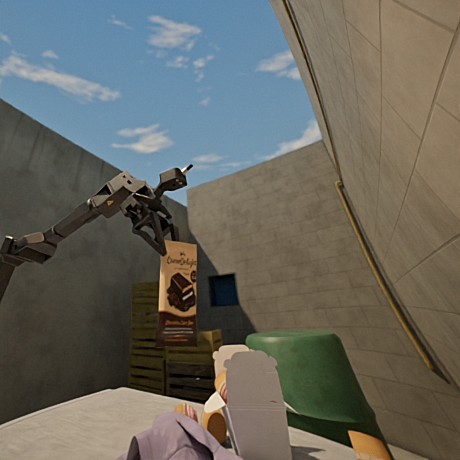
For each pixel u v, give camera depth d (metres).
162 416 0.571
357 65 0.831
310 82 2.295
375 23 0.570
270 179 4.184
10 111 3.224
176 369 2.201
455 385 2.078
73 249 3.144
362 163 1.489
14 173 2.936
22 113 3.369
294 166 4.011
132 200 0.467
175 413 0.557
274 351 1.222
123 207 0.470
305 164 3.901
